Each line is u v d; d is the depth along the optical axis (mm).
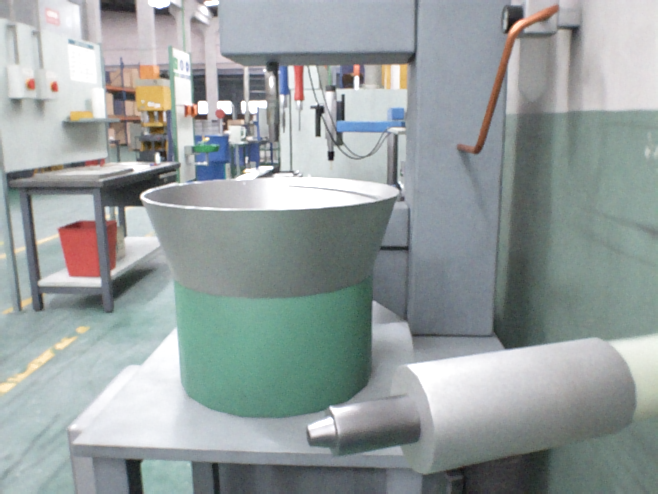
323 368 602
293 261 550
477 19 945
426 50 961
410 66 1093
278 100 1093
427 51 961
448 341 1048
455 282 1045
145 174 4010
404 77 3836
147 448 543
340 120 2623
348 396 632
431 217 1021
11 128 3444
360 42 974
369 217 574
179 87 5839
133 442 549
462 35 952
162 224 575
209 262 558
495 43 952
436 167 1002
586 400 247
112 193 4343
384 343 797
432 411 228
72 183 3351
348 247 573
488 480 251
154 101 16646
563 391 245
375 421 234
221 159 6711
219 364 596
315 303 581
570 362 255
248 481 1000
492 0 937
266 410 595
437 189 1010
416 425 238
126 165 4510
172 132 5763
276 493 1002
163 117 16893
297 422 587
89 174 3409
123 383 760
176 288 640
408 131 1136
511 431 236
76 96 4246
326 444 232
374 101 3112
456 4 942
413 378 243
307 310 580
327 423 234
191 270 579
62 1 13517
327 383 609
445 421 228
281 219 524
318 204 792
